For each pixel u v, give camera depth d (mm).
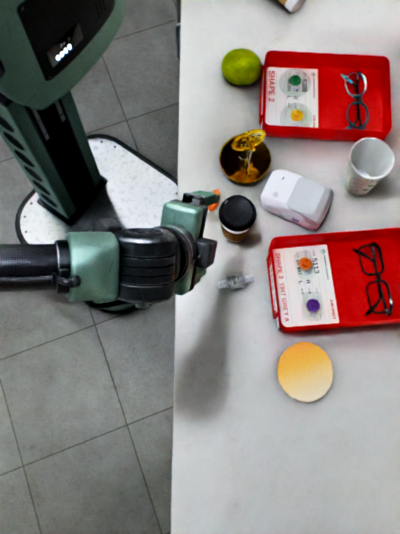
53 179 1630
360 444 1088
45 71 956
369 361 1130
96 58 1050
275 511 1056
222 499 1061
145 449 1945
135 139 2255
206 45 1320
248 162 1173
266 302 1160
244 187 1227
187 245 735
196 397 1109
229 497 1062
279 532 1047
